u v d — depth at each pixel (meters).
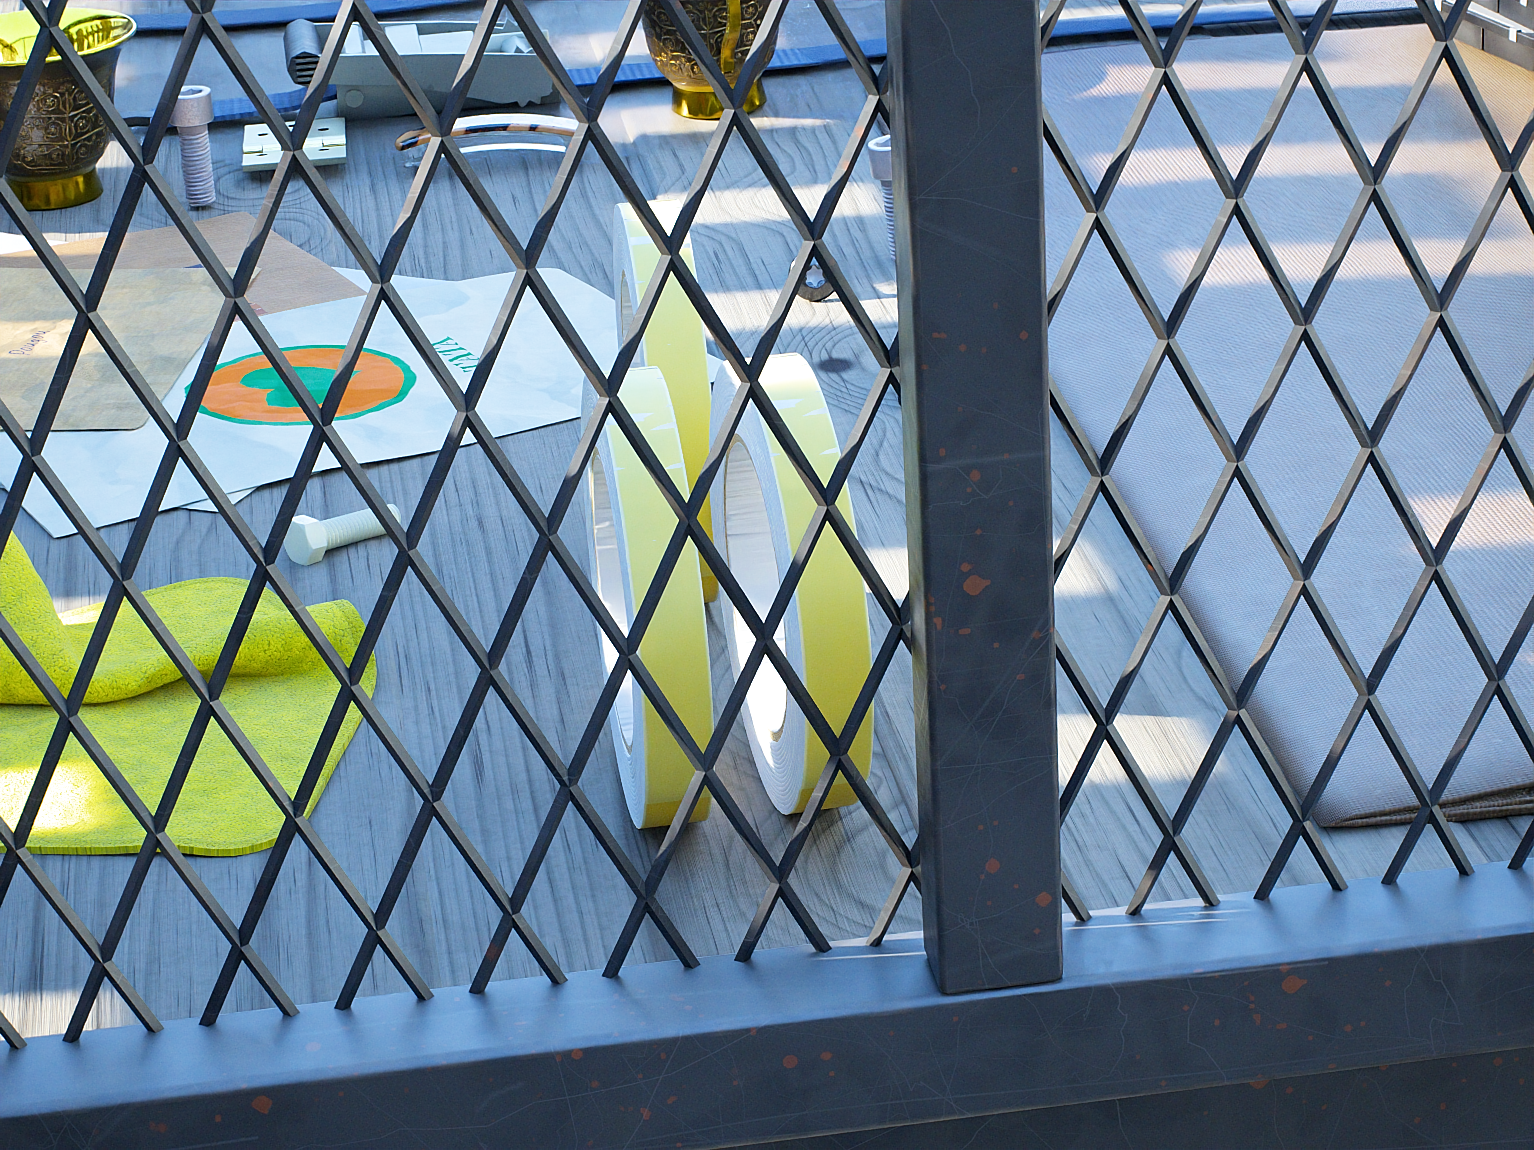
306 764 1.070
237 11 1.833
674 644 0.962
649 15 1.618
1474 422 1.245
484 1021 0.914
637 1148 0.917
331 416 0.863
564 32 1.794
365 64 1.648
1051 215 1.472
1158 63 0.858
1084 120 1.582
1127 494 1.215
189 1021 0.922
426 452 1.300
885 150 1.422
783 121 1.628
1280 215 1.451
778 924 0.977
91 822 1.045
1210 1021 0.926
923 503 0.862
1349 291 1.368
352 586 1.192
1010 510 0.865
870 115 0.852
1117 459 1.241
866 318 0.872
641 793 0.995
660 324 1.099
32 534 1.248
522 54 1.656
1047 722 0.888
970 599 0.872
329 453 1.291
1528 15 1.600
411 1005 0.923
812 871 1.003
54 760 0.886
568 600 1.177
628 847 1.021
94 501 1.266
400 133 1.655
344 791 1.059
